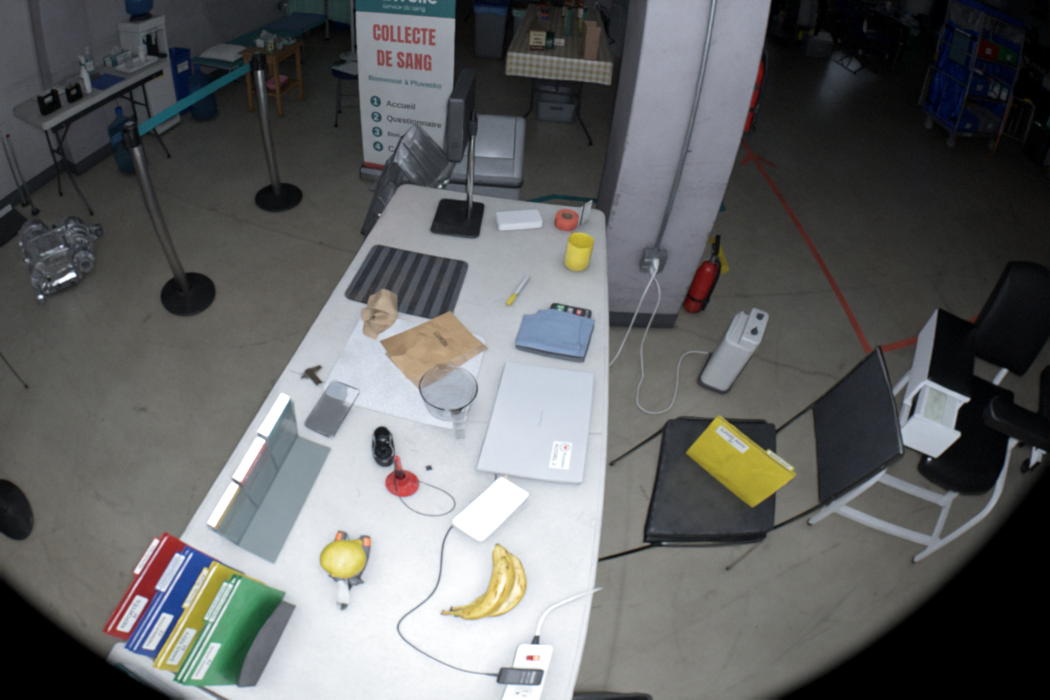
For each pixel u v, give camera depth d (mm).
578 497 612
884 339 1423
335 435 735
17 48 2056
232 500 403
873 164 3175
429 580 426
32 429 720
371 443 730
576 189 3039
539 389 878
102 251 1919
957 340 629
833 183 2953
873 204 2599
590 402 835
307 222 2543
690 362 1638
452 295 1193
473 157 1447
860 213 2523
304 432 727
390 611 345
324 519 529
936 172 2880
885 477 642
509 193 1989
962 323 678
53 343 1208
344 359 944
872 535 446
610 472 1166
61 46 2340
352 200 2801
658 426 1340
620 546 848
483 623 332
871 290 1792
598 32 3201
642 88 1537
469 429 788
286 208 2623
